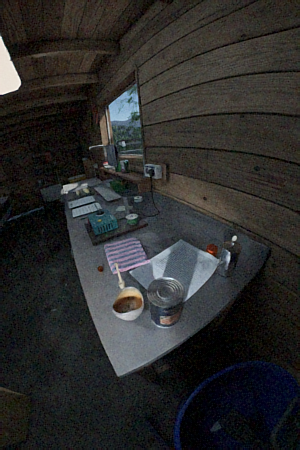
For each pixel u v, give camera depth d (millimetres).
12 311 1136
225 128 453
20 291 1397
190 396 337
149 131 854
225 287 431
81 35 507
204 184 645
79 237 768
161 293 324
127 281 502
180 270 521
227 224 599
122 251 621
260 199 437
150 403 548
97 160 2191
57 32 400
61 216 3198
